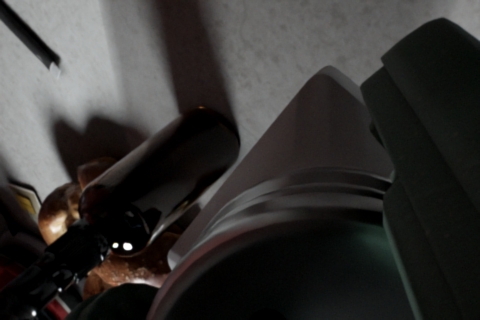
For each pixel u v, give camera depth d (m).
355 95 0.079
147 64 0.302
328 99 0.075
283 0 0.226
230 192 0.074
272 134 0.075
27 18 0.346
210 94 0.286
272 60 0.248
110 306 0.066
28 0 0.334
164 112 0.319
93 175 0.356
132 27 0.292
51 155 0.441
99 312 0.064
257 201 0.055
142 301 0.070
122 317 0.066
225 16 0.249
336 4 0.213
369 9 0.206
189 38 0.271
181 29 0.271
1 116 0.454
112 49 0.313
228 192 0.075
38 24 0.343
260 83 0.261
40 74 0.377
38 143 0.442
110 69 0.326
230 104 0.281
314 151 0.069
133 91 0.325
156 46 0.289
